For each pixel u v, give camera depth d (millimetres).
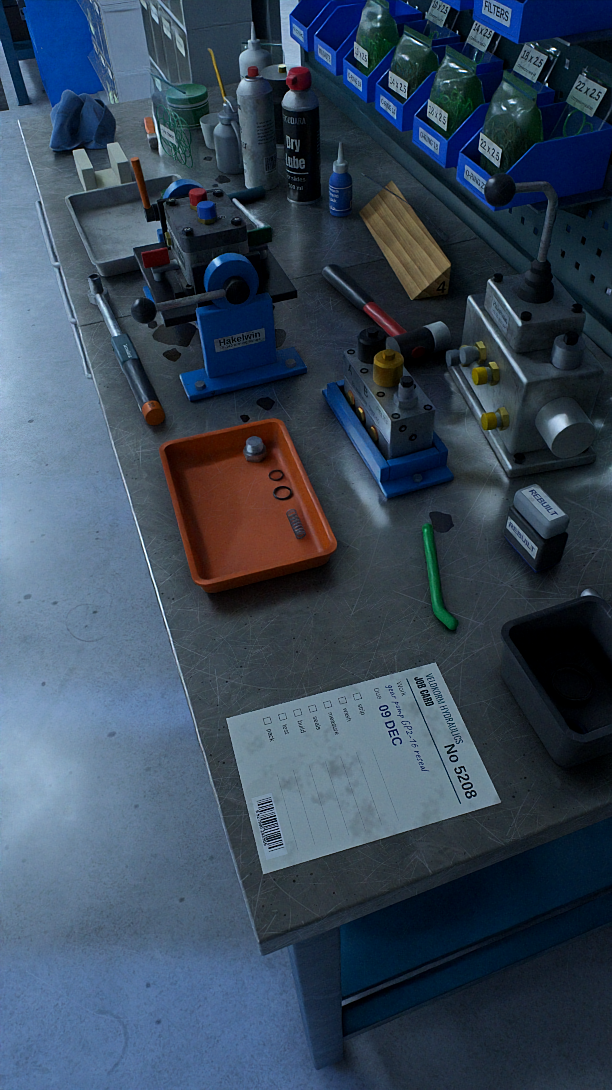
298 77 1288
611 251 1041
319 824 659
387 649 774
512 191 784
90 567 2056
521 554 840
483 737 707
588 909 1286
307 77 1292
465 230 1344
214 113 1621
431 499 912
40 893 1503
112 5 3168
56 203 1479
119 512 2189
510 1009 1342
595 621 728
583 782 675
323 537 855
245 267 971
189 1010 1360
